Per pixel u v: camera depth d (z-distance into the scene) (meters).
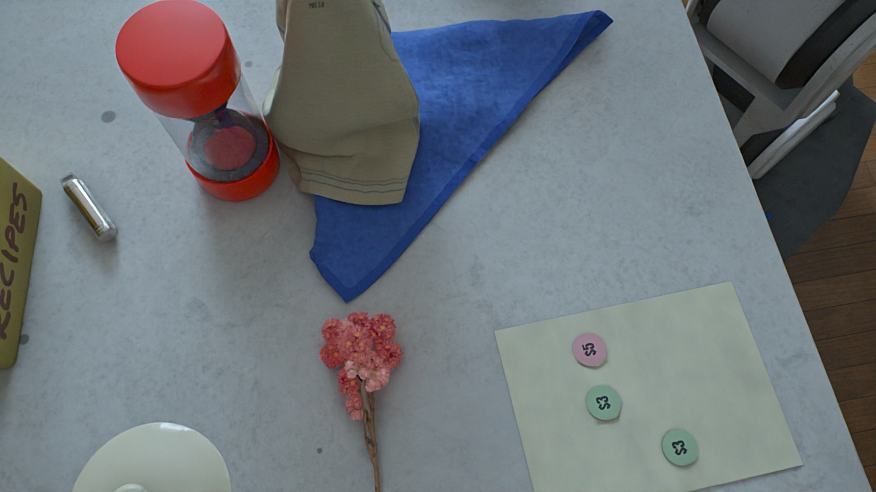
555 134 0.581
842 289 1.308
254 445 0.486
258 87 0.598
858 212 1.368
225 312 0.522
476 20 0.605
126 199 0.558
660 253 0.540
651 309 0.522
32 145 0.577
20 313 0.516
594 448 0.484
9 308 0.503
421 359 0.509
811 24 0.708
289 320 0.520
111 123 0.585
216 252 0.541
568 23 0.603
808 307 1.294
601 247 0.542
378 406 0.496
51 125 0.584
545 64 0.599
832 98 1.070
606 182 0.564
